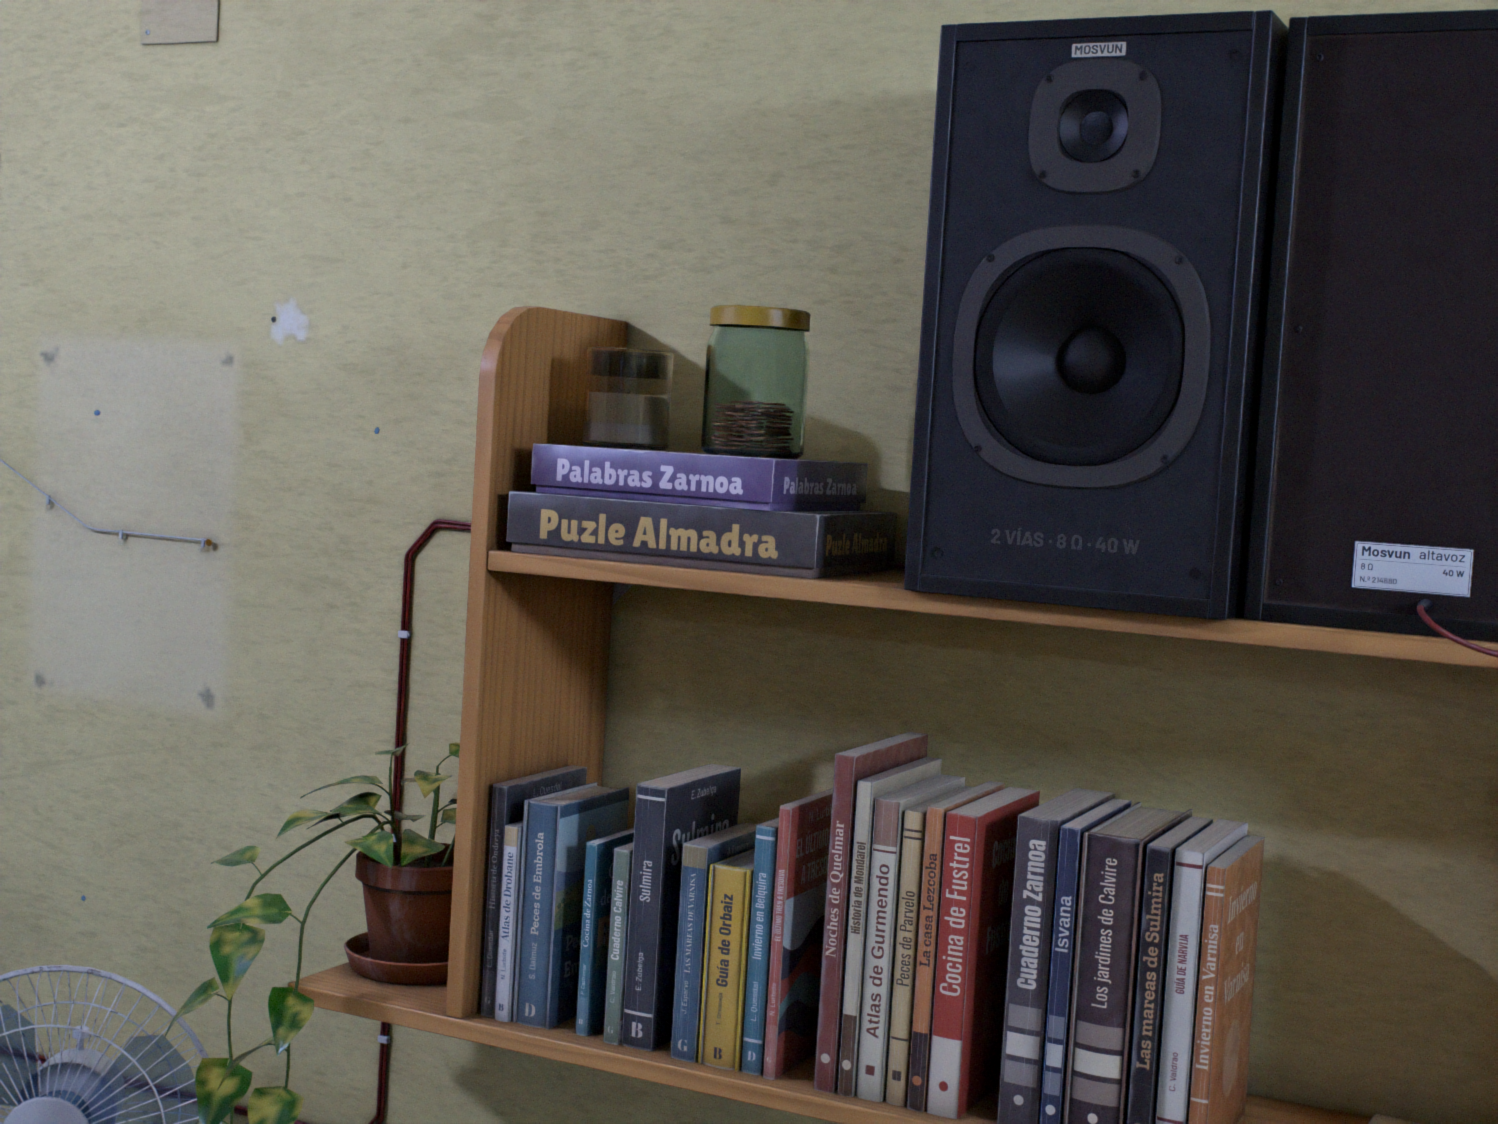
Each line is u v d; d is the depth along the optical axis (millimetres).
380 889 1883
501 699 1796
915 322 1821
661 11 1929
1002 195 1526
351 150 2096
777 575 1652
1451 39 1403
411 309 2068
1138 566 1486
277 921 1764
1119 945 1527
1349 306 1438
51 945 2317
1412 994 1644
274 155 2141
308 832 2147
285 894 2163
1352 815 1662
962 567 1549
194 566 2206
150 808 2245
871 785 1615
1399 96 1419
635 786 1966
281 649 2156
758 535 1653
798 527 1638
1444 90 1406
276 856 2167
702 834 1776
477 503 1756
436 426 2058
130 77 2227
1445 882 1630
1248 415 1464
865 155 1839
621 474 1713
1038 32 1507
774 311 1683
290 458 2143
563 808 1757
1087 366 1527
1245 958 1600
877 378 1840
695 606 1930
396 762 2087
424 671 2074
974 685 1806
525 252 2005
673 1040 1704
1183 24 1457
